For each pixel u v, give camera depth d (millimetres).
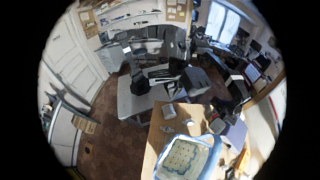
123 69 1867
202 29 1370
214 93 1341
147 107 492
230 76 147
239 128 196
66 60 446
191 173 127
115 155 661
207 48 254
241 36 1001
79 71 808
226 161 148
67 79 547
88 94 1118
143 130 955
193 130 280
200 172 104
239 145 145
